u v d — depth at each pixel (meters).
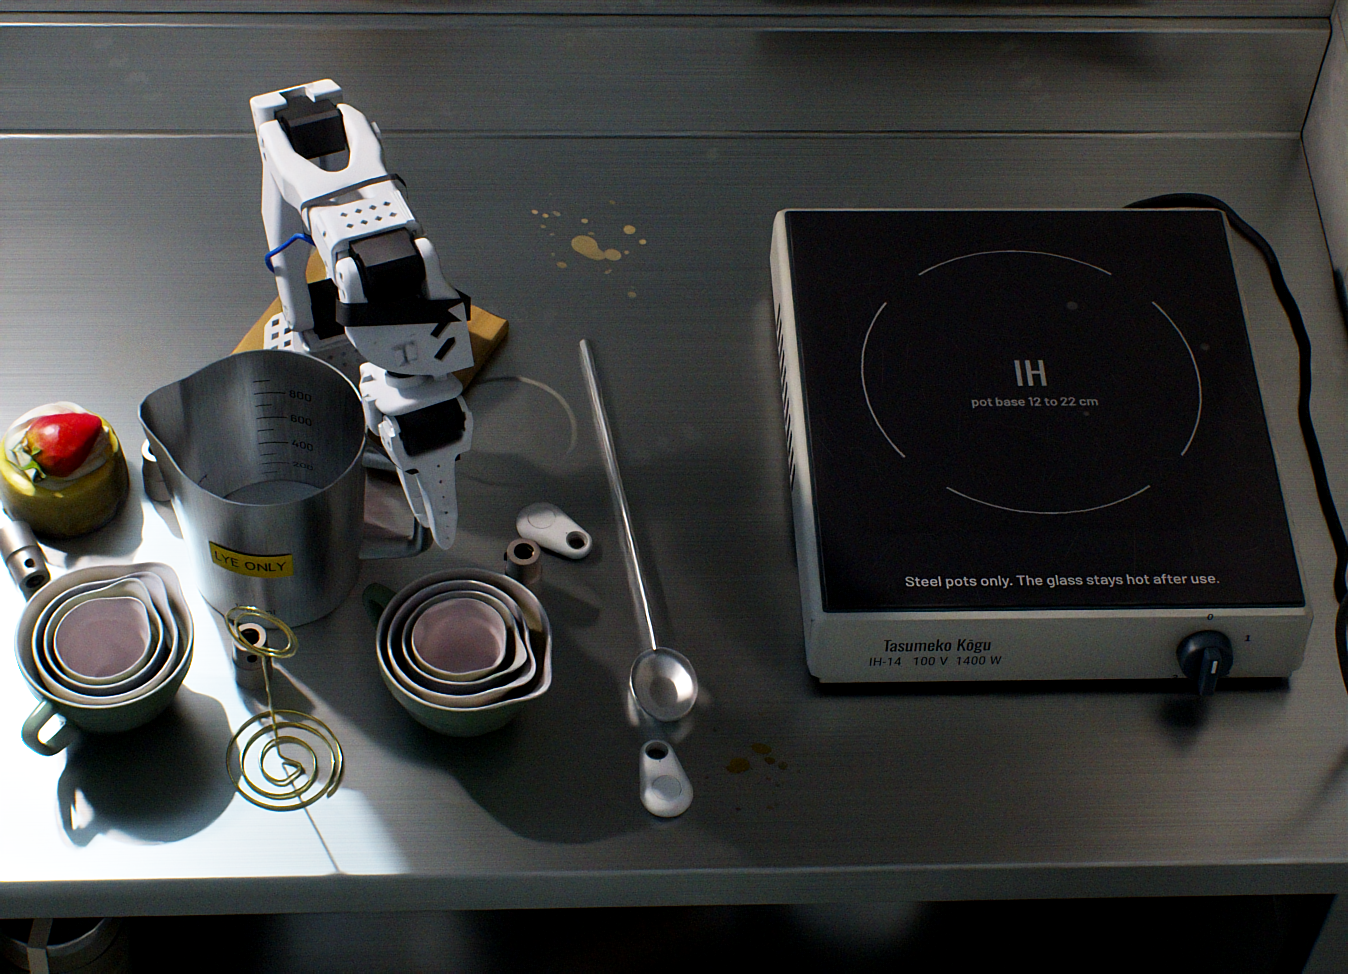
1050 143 2.118
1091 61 2.069
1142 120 2.117
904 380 1.897
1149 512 1.844
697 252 2.036
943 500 1.841
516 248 2.029
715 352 1.983
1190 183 2.102
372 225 1.660
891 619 1.788
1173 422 1.889
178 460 1.812
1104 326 1.934
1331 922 1.885
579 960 2.087
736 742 1.799
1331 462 1.957
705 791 1.777
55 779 1.756
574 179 2.070
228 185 2.048
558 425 1.938
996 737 1.812
